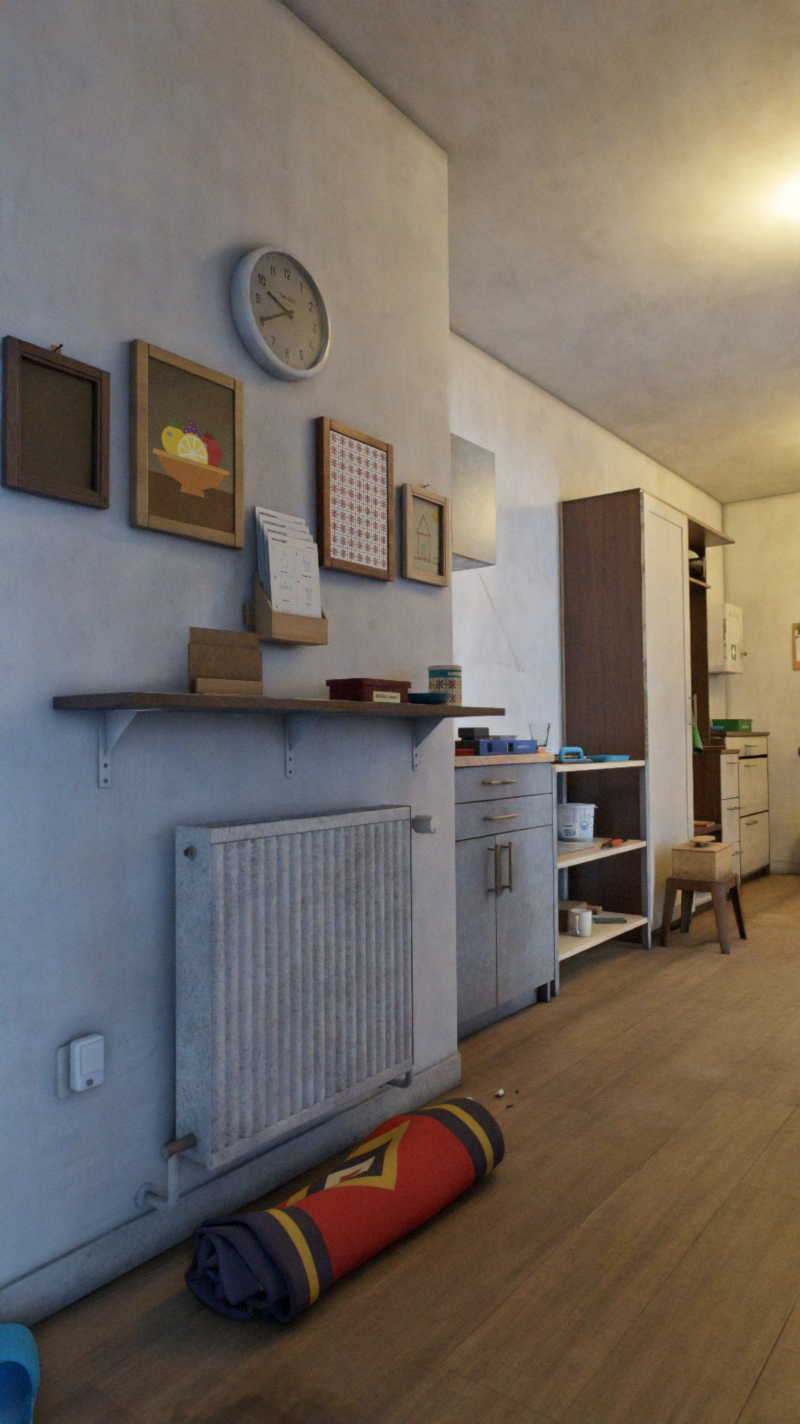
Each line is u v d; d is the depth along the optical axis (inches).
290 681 76.57
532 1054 103.40
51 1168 57.78
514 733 153.78
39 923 57.60
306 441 78.98
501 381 153.50
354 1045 74.39
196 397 68.09
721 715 243.01
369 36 81.76
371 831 76.92
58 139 60.18
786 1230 66.04
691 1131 82.81
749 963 143.80
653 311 135.33
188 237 68.93
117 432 63.32
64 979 58.90
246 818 72.11
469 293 129.38
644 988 130.11
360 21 80.03
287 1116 67.97
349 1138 80.32
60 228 60.14
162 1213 64.00
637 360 152.95
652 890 157.61
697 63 85.38
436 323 95.79
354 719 83.18
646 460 205.01
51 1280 57.05
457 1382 50.75
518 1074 97.30
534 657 160.17
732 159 99.70
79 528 60.70
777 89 88.90
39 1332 55.37
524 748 120.78
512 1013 118.90
